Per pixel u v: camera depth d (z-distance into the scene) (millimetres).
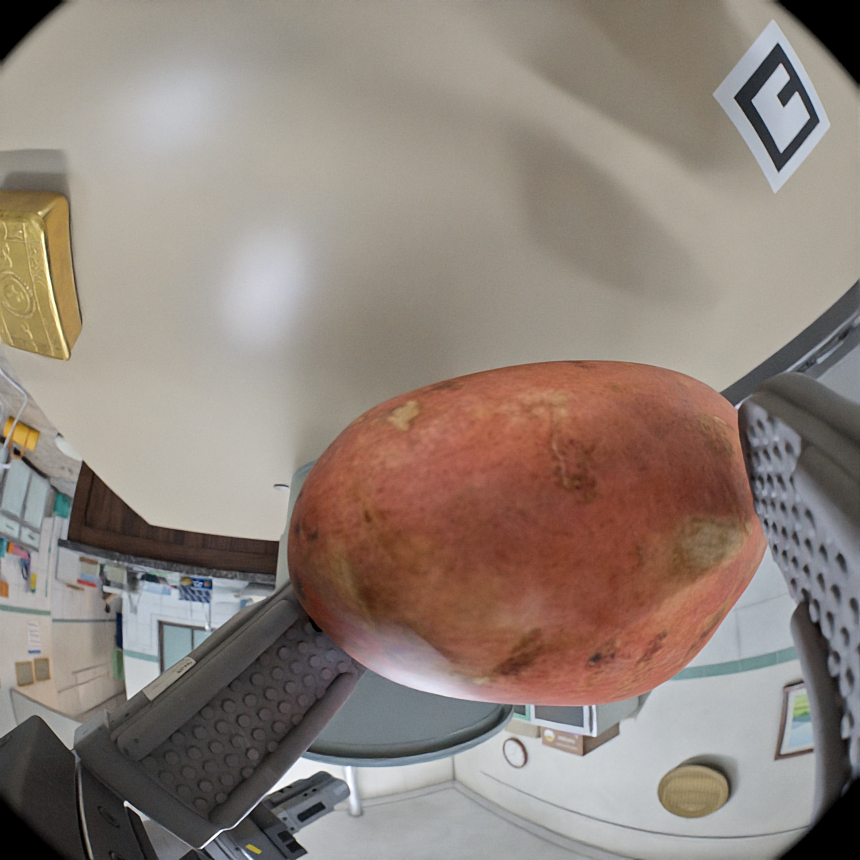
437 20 64
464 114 105
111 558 768
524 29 65
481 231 162
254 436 335
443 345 242
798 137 53
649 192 130
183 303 176
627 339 243
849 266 114
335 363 249
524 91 93
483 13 60
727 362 271
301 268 172
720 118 75
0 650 896
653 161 113
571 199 142
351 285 188
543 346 249
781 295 177
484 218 155
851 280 126
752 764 445
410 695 244
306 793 181
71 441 300
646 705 1169
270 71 76
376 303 203
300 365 246
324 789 191
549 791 1422
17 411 1188
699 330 230
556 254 175
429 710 241
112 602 3971
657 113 88
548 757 1582
